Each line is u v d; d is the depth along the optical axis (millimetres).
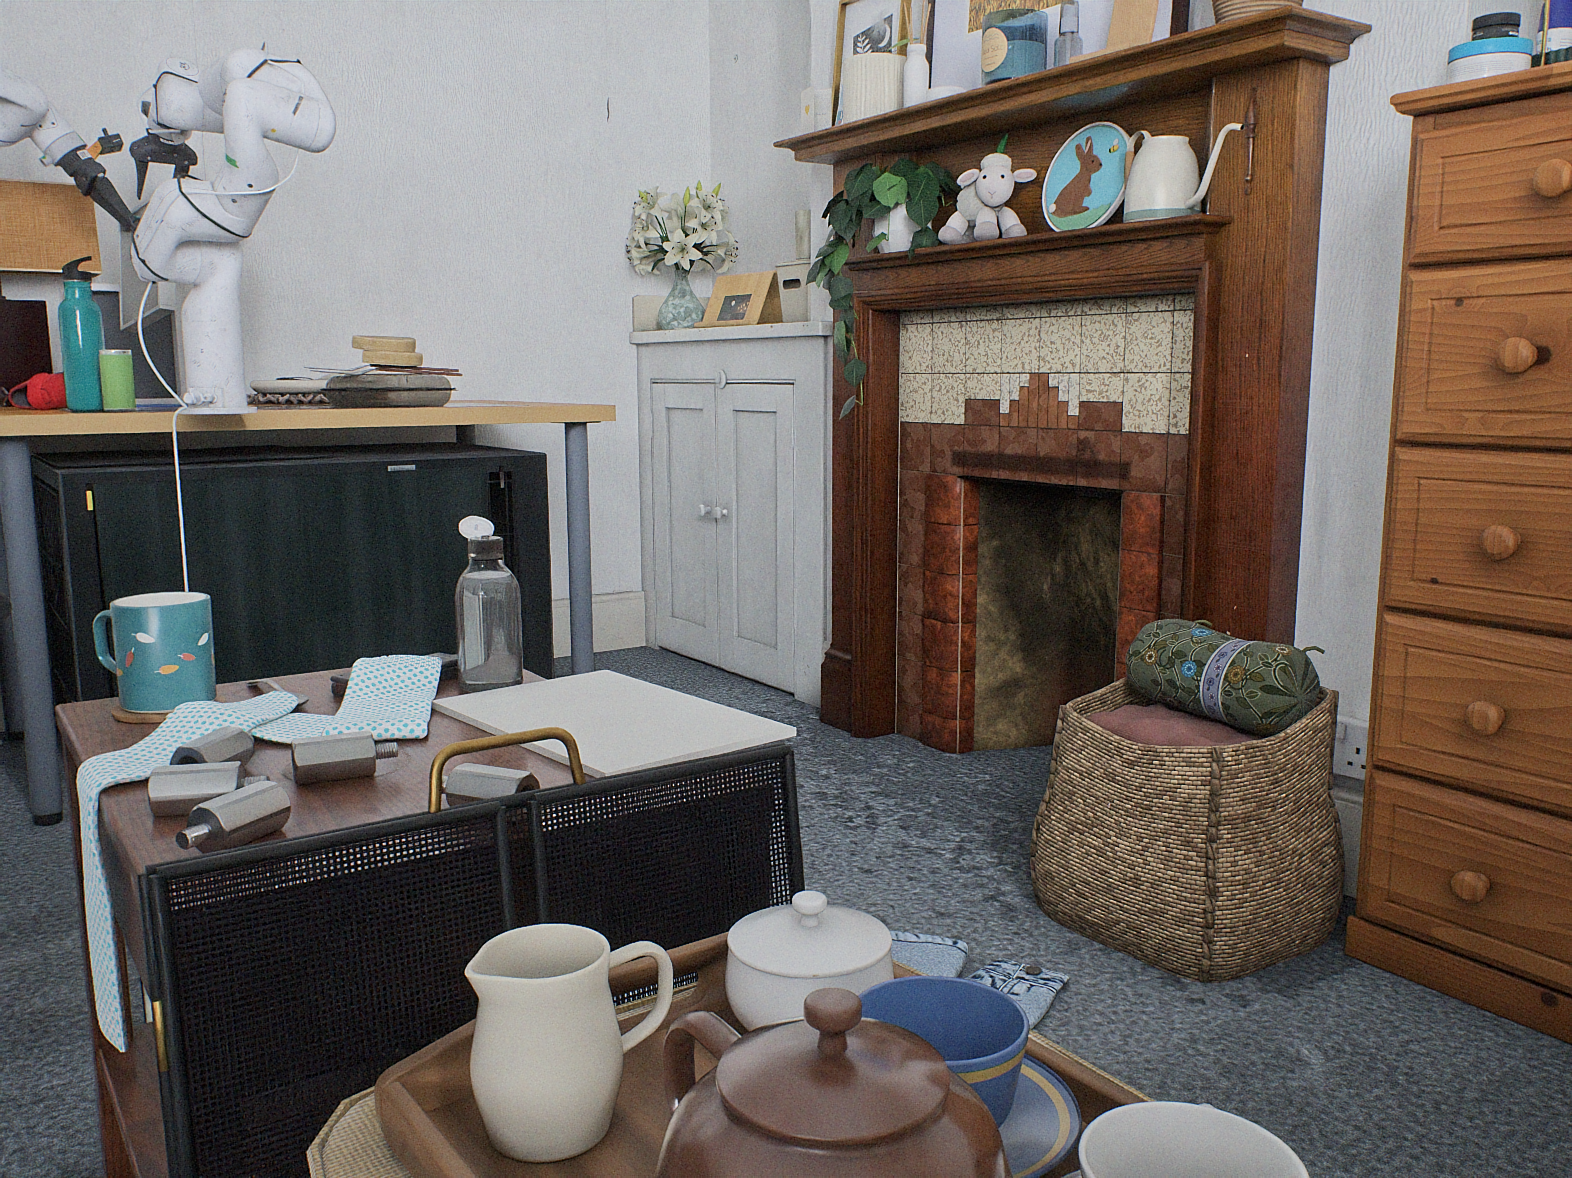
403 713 1134
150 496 2388
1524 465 1533
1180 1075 1494
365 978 779
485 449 2954
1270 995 1686
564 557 3706
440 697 1225
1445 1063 1519
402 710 1144
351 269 3270
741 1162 452
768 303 3400
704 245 3732
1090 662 2772
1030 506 2724
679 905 899
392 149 3288
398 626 2682
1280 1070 1504
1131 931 1783
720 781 918
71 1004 1671
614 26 3579
